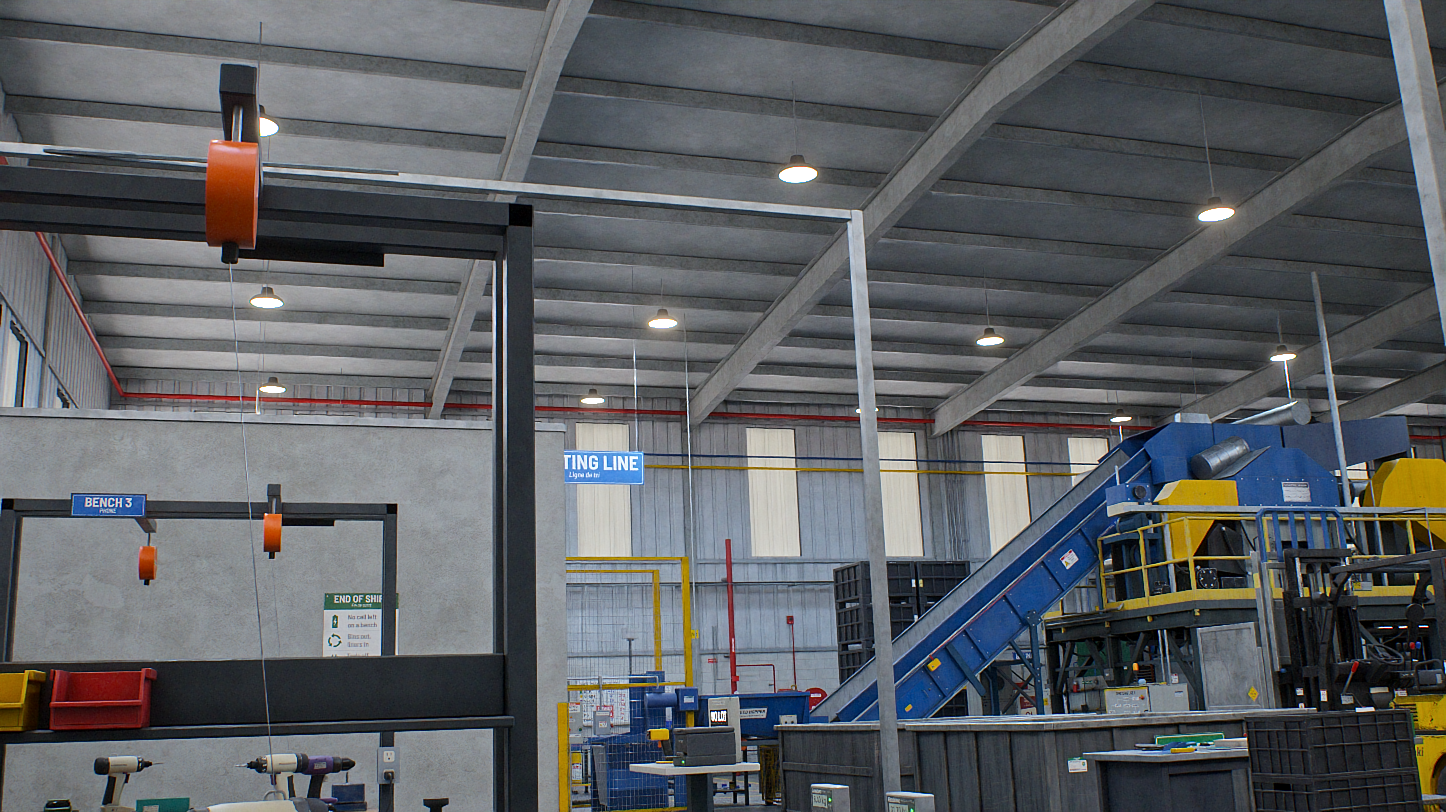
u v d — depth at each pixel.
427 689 1.744
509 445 1.829
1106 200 19.030
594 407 26.384
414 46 14.391
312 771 4.506
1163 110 16.755
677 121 16.317
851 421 28.002
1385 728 5.782
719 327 23.321
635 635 19.303
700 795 6.013
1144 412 29.678
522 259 1.897
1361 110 16.712
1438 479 18.703
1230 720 9.729
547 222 18.833
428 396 25.294
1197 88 15.947
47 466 7.189
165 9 13.438
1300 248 21.411
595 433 26.369
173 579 7.252
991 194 18.443
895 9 14.110
